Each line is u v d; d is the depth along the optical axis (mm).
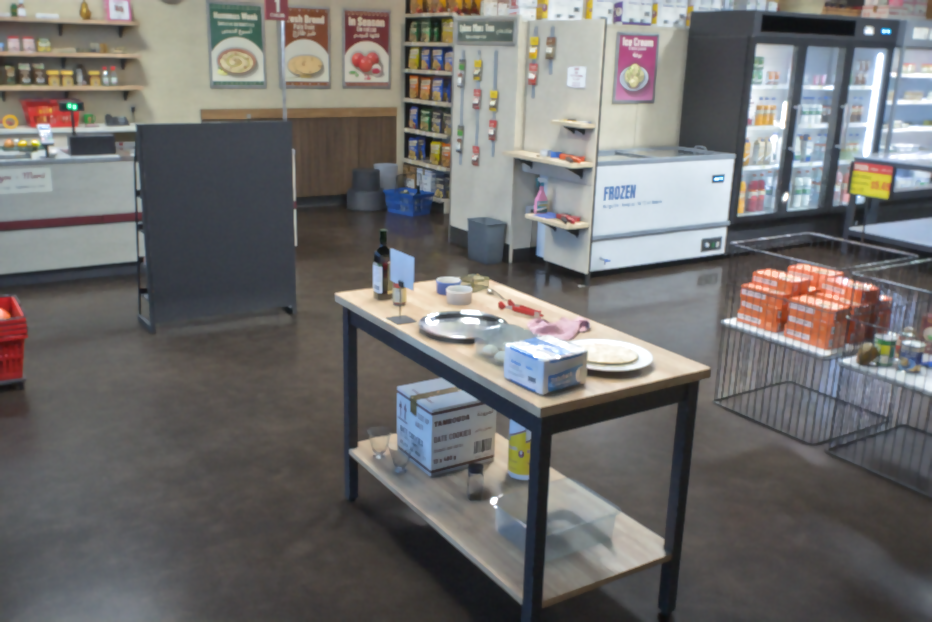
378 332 2970
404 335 2750
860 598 2838
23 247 6087
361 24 9342
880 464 3674
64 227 6195
